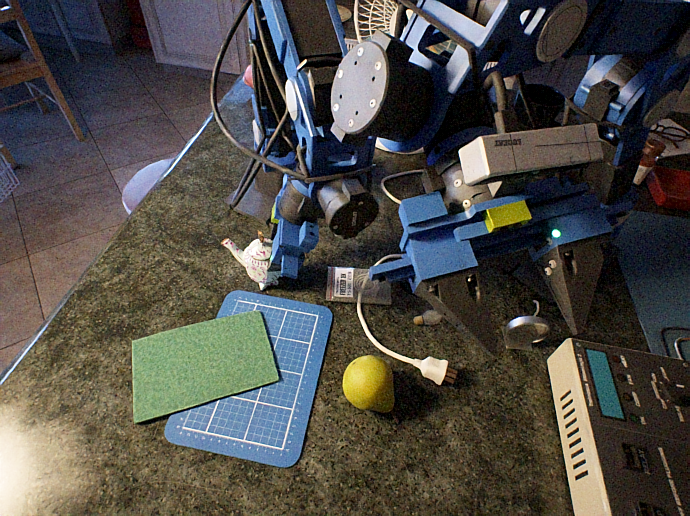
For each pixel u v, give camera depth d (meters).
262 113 0.649
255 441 0.510
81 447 0.497
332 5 0.451
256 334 0.605
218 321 0.616
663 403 0.502
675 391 0.497
